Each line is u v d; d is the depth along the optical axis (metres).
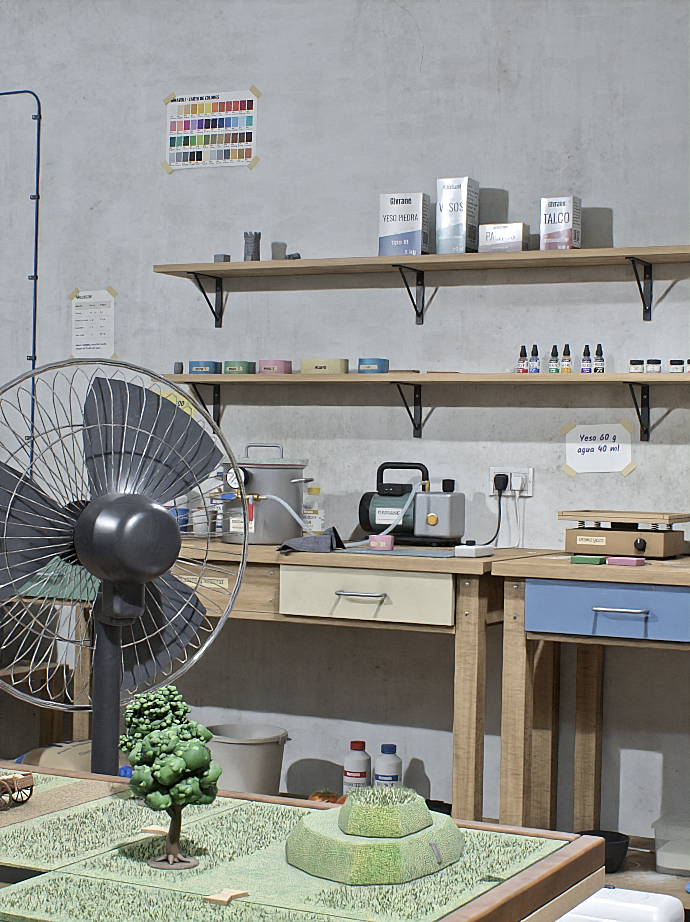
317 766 4.621
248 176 4.728
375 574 3.880
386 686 4.527
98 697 1.958
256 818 1.450
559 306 4.313
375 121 4.551
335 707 4.597
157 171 4.865
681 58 4.172
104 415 2.019
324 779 4.611
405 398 4.507
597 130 4.269
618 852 3.789
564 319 4.307
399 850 1.247
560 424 4.310
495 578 3.907
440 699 4.457
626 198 4.234
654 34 4.203
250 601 4.050
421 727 4.481
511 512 4.369
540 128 4.338
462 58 4.437
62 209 5.015
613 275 4.249
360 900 1.183
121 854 1.308
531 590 3.708
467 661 3.796
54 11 5.032
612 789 4.243
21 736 5.074
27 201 5.073
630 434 4.227
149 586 2.052
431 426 4.472
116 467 2.021
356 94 4.577
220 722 4.760
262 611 4.035
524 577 3.736
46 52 5.044
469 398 4.424
